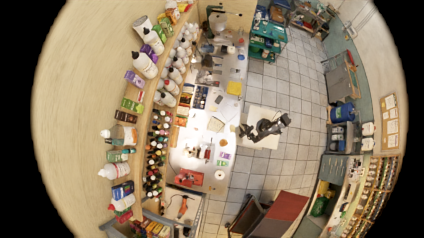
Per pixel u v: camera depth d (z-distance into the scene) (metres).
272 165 1.961
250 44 1.870
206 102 1.290
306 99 2.181
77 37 0.134
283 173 1.925
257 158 1.990
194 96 1.256
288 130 2.071
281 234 0.946
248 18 1.222
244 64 1.372
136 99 0.519
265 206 1.545
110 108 0.437
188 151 1.048
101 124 0.382
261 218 1.072
